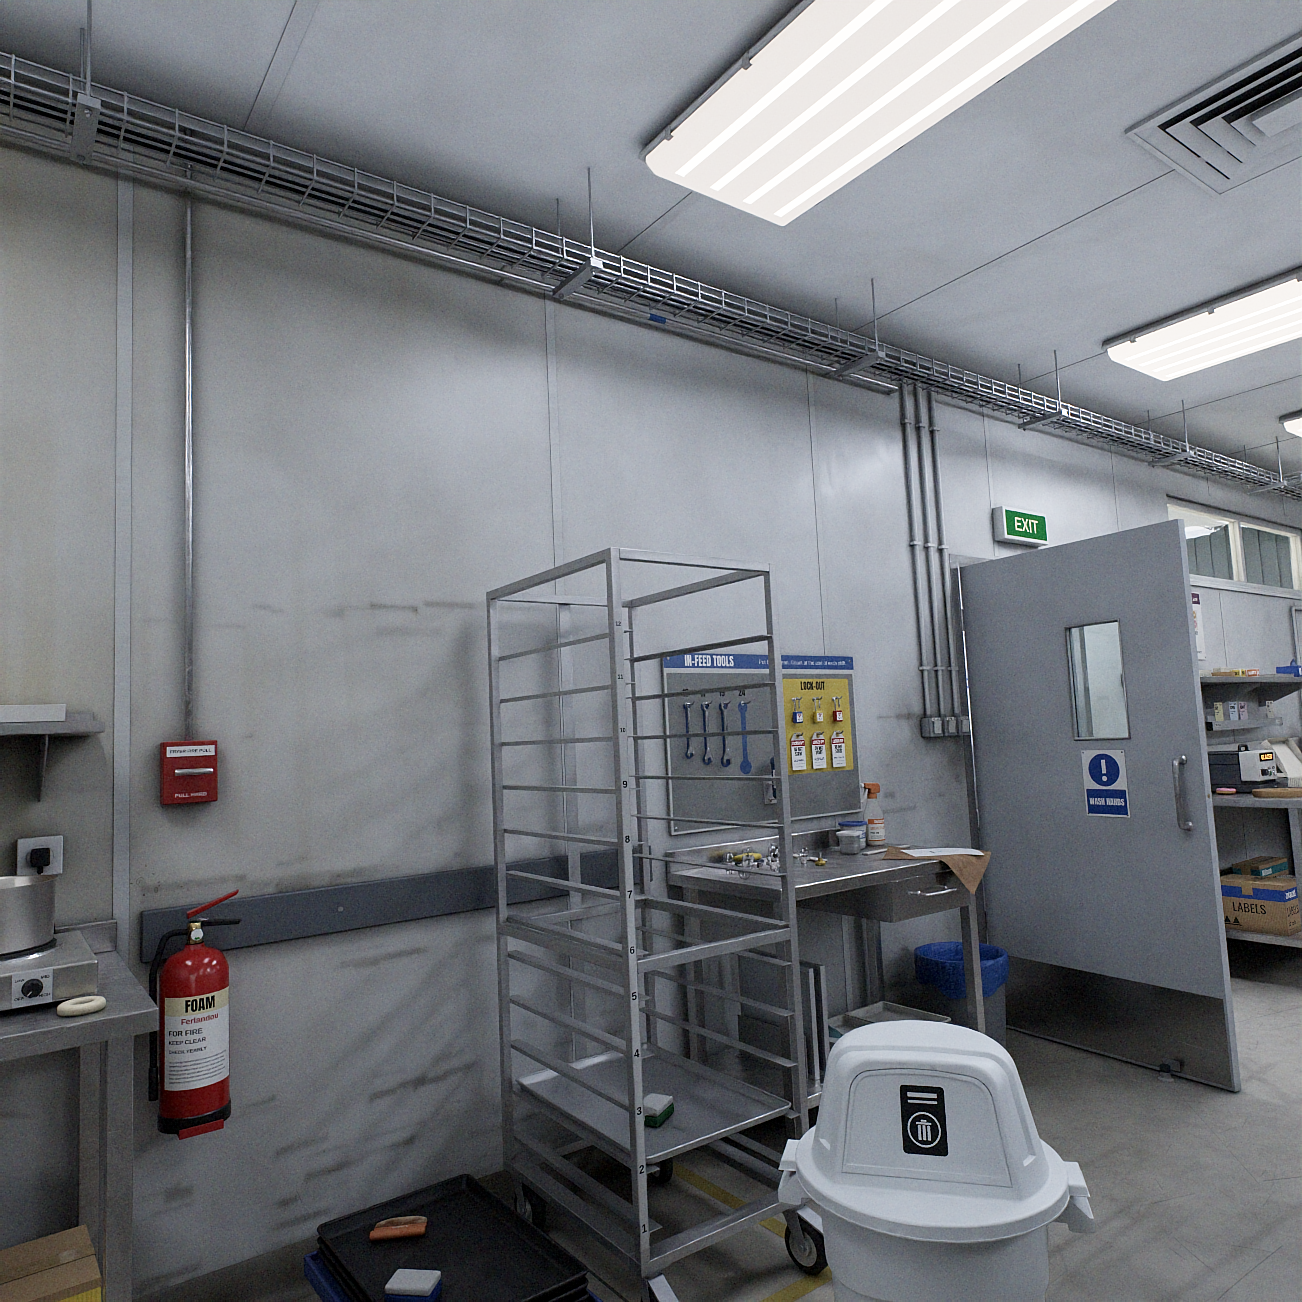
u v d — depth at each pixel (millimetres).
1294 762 4993
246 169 2186
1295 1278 2141
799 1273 2252
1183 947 3341
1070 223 3093
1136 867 3491
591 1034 2229
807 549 3629
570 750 2798
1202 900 3286
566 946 2279
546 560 2914
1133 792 3504
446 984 2581
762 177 2619
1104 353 4213
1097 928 3622
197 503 2323
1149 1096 3201
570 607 2950
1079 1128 2977
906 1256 1523
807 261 3269
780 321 3658
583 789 2272
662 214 2933
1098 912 3619
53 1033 1509
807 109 2341
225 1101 2096
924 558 4068
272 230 2505
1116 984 3552
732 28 2174
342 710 2486
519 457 2894
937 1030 1775
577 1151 2761
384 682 2563
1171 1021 3373
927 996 3512
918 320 3786
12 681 2058
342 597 2517
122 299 2267
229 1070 2130
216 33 2117
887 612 3880
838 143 2483
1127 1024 3514
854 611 3757
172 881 2205
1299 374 4601
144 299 2298
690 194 2827
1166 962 3392
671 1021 2703
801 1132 2302
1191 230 3180
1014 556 3959
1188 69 2384
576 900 2757
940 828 3944
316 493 2504
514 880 2709
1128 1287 2137
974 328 3888
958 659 4134
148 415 2277
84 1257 1722
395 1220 2236
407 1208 2300
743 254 3201
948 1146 1583
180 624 2272
